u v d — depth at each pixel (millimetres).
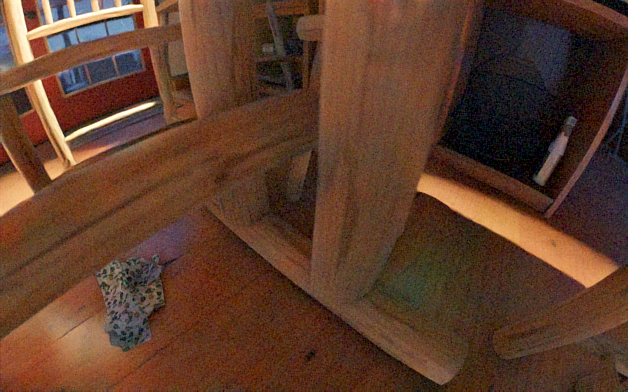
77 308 356
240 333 366
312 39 330
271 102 248
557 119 635
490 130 903
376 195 192
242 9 228
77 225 121
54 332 304
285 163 792
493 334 336
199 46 241
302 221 581
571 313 177
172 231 545
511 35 623
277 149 239
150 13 517
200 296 417
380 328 303
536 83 649
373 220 211
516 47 636
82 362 277
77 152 939
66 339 301
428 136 165
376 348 345
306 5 824
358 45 124
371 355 336
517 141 713
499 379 269
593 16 237
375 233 223
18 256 93
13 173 818
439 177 751
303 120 254
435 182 726
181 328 363
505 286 413
